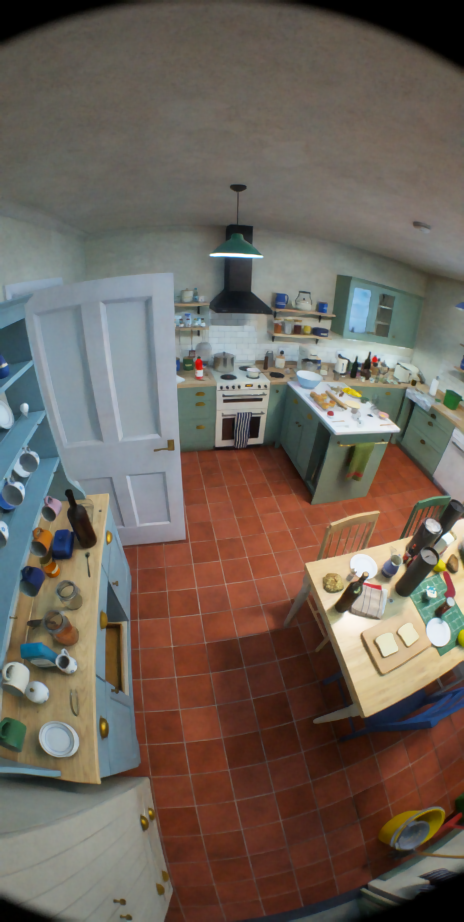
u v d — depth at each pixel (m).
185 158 0.735
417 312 2.956
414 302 2.865
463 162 0.247
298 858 0.488
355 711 0.886
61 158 0.545
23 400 1.218
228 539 2.537
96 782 0.539
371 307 2.898
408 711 0.944
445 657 0.911
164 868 0.431
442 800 0.516
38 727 0.666
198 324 3.075
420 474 3.277
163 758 1.142
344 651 1.047
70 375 1.513
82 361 1.481
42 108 0.213
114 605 1.641
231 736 1.273
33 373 1.152
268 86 0.231
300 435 2.989
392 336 3.159
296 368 3.385
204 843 0.653
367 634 1.078
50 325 1.313
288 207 1.454
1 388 0.858
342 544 2.461
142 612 1.968
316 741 1.192
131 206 1.465
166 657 1.702
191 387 3.013
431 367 3.371
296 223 1.951
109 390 1.602
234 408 3.231
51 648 0.943
